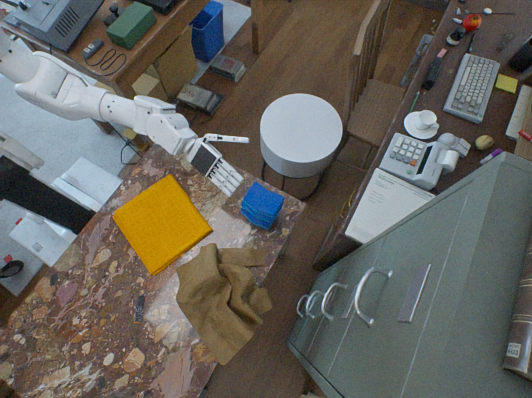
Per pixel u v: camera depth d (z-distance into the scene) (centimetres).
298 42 226.6
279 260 163.7
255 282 82.5
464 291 31.0
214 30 203.0
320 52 222.4
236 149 191.1
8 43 65.3
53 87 74.6
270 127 135.3
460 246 35.8
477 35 125.0
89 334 78.0
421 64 119.3
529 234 33.2
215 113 202.2
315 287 143.8
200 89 190.8
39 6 107.2
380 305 50.9
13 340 77.6
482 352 28.8
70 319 79.4
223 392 140.4
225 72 208.8
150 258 84.1
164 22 121.7
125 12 115.5
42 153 191.1
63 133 196.8
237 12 239.4
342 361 54.9
